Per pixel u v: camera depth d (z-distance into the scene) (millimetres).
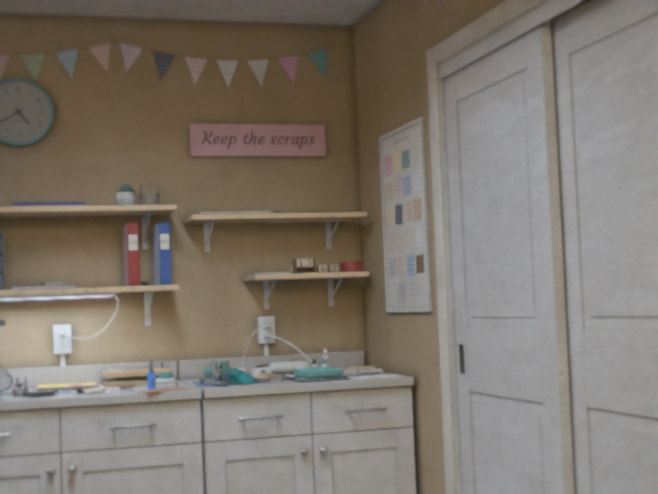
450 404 3792
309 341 4656
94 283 4415
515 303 3344
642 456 2759
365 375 4264
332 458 4027
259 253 4617
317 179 4709
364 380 4046
